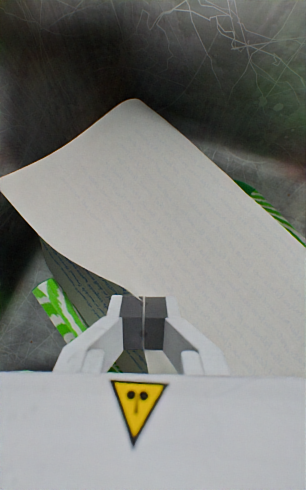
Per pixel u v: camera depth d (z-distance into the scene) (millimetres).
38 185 123
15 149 129
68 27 126
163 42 134
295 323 98
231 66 133
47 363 172
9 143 123
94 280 135
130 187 129
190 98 162
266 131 167
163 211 126
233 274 111
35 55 121
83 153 133
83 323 151
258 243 110
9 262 158
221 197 120
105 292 134
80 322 149
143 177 128
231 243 114
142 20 127
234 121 168
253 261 109
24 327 174
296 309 99
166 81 156
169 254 123
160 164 128
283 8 106
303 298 99
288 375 96
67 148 134
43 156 155
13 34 107
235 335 106
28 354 172
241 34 118
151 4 120
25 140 134
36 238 174
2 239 143
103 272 103
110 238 123
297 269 103
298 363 96
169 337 83
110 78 161
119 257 120
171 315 85
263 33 115
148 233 126
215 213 119
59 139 166
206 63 136
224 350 105
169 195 126
